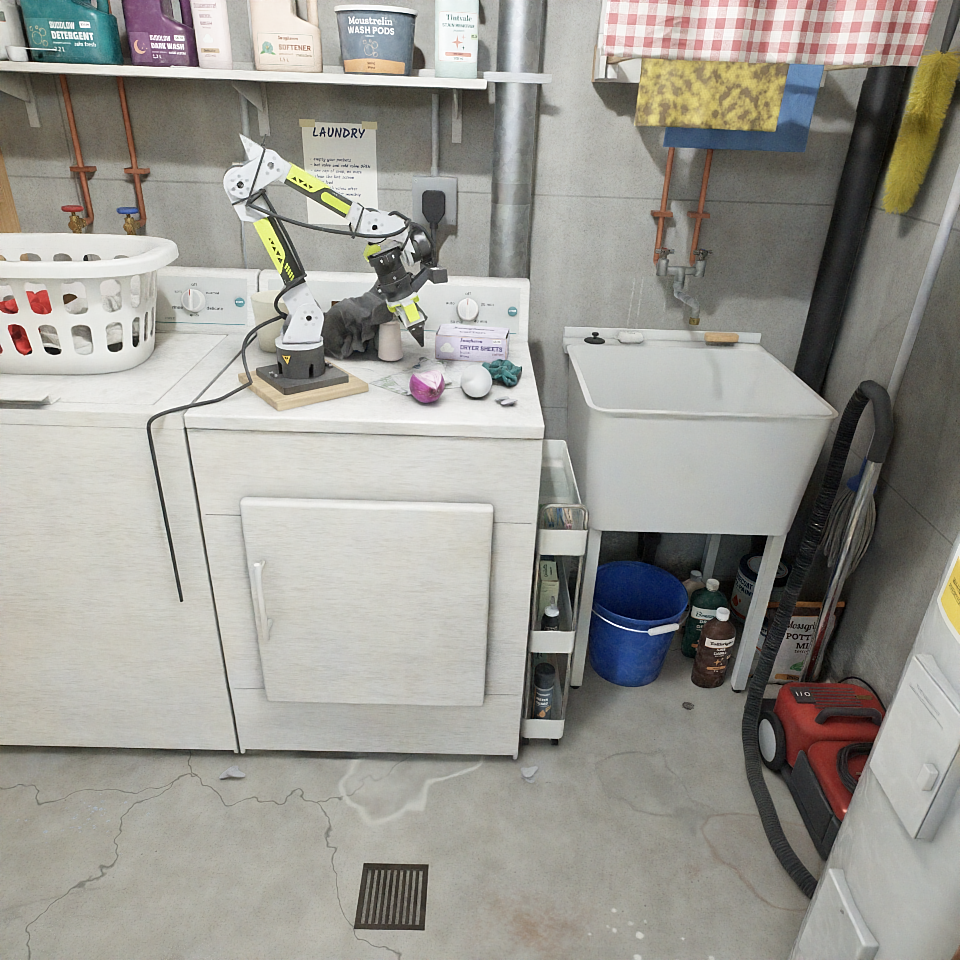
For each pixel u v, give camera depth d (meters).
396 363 1.651
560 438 2.271
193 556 1.498
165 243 1.569
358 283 1.808
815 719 1.687
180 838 1.587
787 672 2.036
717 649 1.983
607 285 2.051
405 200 1.946
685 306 2.079
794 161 1.902
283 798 1.686
